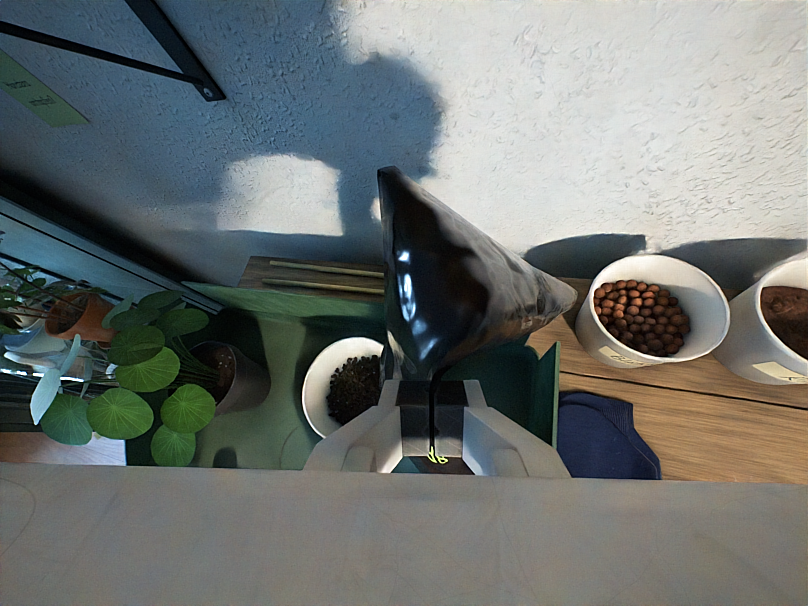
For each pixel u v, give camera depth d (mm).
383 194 97
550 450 60
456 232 94
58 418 249
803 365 250
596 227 345
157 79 280
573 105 228
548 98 227
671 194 284
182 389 289
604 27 183
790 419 298
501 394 361
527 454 59
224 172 388
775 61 182
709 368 329
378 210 397
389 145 297
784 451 290
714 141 232
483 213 361
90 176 462
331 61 234
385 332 415
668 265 304
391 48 217
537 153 272
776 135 219
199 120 316
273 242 547
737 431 303
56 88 314
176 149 365
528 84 221
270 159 348
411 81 236
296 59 238
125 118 334
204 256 684
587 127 241
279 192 404
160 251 712
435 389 87
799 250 316
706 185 268
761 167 243
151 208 520
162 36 237
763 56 181
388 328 114
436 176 322
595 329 305
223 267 727
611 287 333
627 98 217
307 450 387
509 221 365
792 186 253
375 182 349
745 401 311
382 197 98
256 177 384
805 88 191
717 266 365
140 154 388
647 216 315
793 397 304
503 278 96
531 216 349
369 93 252
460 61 216
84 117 346
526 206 336
